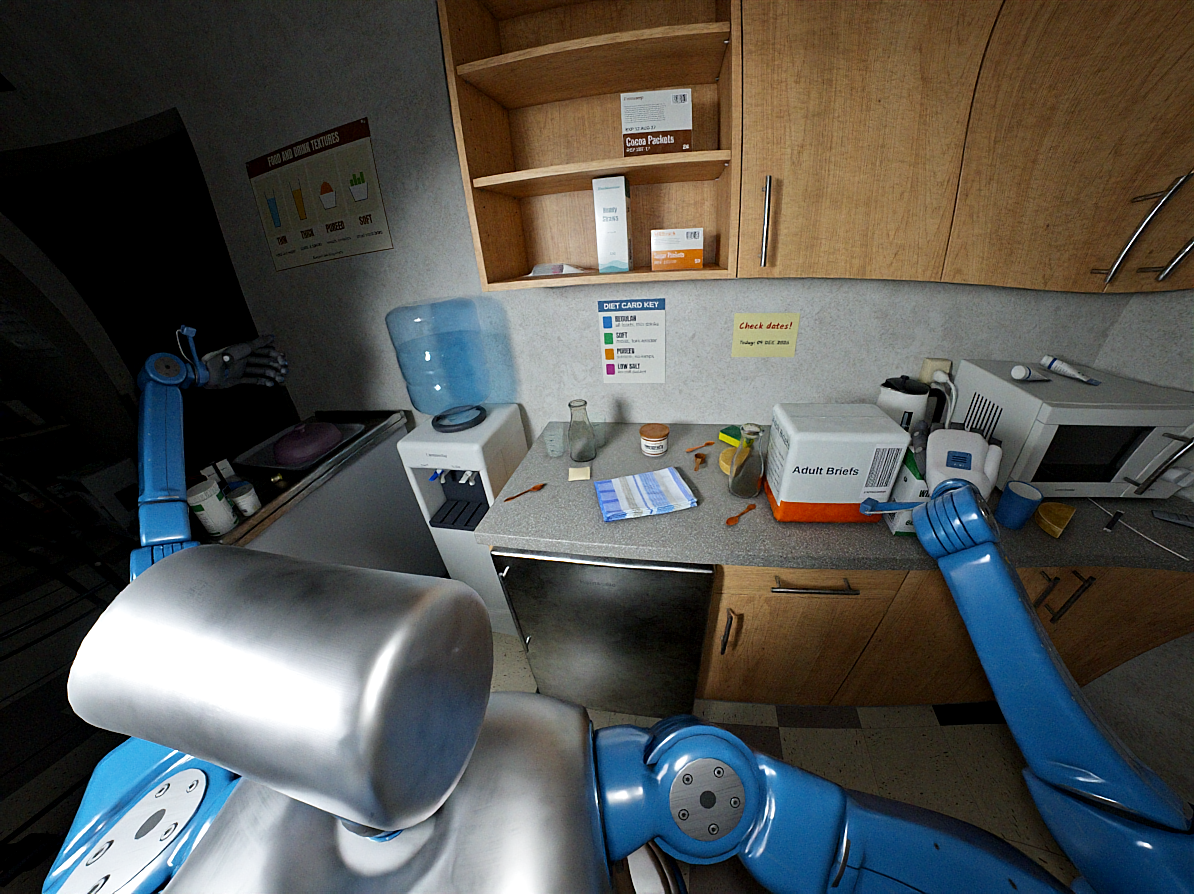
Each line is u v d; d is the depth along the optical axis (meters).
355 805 0.106
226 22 0.867
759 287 1.038
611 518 0.850
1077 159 0.512
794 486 0.751
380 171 1.045
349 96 0.939
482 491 1.305
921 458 0.537
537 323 1.212
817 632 0.884
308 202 1.123
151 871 0.221
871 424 0.707
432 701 0.147
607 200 0.797
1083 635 0.749
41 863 0.873
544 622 0.989
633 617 0.907
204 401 2.645
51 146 1.172
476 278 1.171
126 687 0.126
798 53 0.539
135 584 0.152
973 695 0.943
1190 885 0.230
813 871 0.232
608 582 0.855
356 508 1.187
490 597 1.418
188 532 0.547
